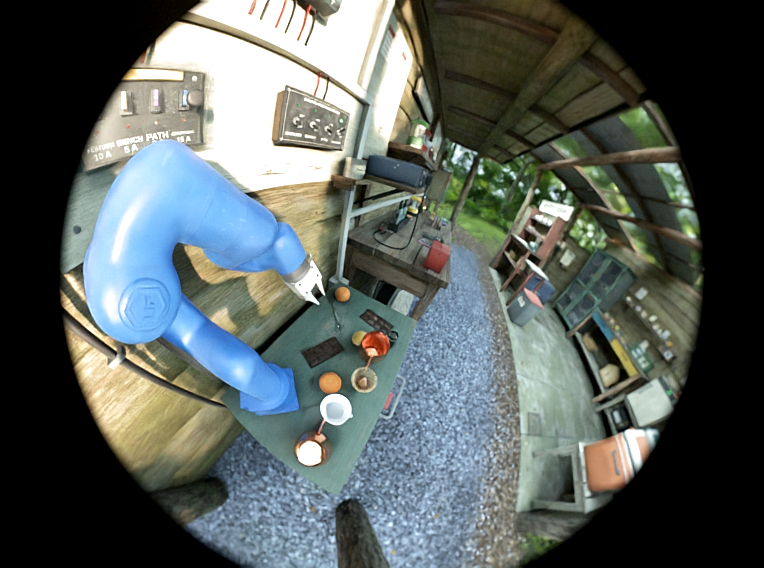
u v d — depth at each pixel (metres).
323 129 0.260
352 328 0.570
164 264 0.052
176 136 0.057
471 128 1.559
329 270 0.782
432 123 1.129
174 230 0.056
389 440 0.639
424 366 1.106
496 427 0.703
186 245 0.161
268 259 0.240
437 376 1.052
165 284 0.052
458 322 1.596
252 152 0.184
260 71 0.092
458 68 0.573
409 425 0.737
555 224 1.444
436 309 1.656
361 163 0.395
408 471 0.489
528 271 2.082
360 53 0.187
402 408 0.823
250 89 0.104
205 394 0.229
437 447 0.616
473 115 1.158
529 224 2.243
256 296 0.390
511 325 1.701
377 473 0.465
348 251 0.758
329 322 0.563
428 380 1.019
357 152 0.438
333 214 0.594
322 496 0.305
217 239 0.105
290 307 0.584
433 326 1.460
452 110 1.223
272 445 0.204
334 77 0.189
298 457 0.165
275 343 0.432
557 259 2.232
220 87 0.067
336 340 0.509
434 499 0.335
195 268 0.190
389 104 0.432
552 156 1.338
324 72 0.166
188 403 0.167
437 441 0.648
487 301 2.012
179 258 0.153
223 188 0.091
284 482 0.307
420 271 0.629
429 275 0.621
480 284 2.350
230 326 0.314
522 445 0.535
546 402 0.814
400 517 0.253
